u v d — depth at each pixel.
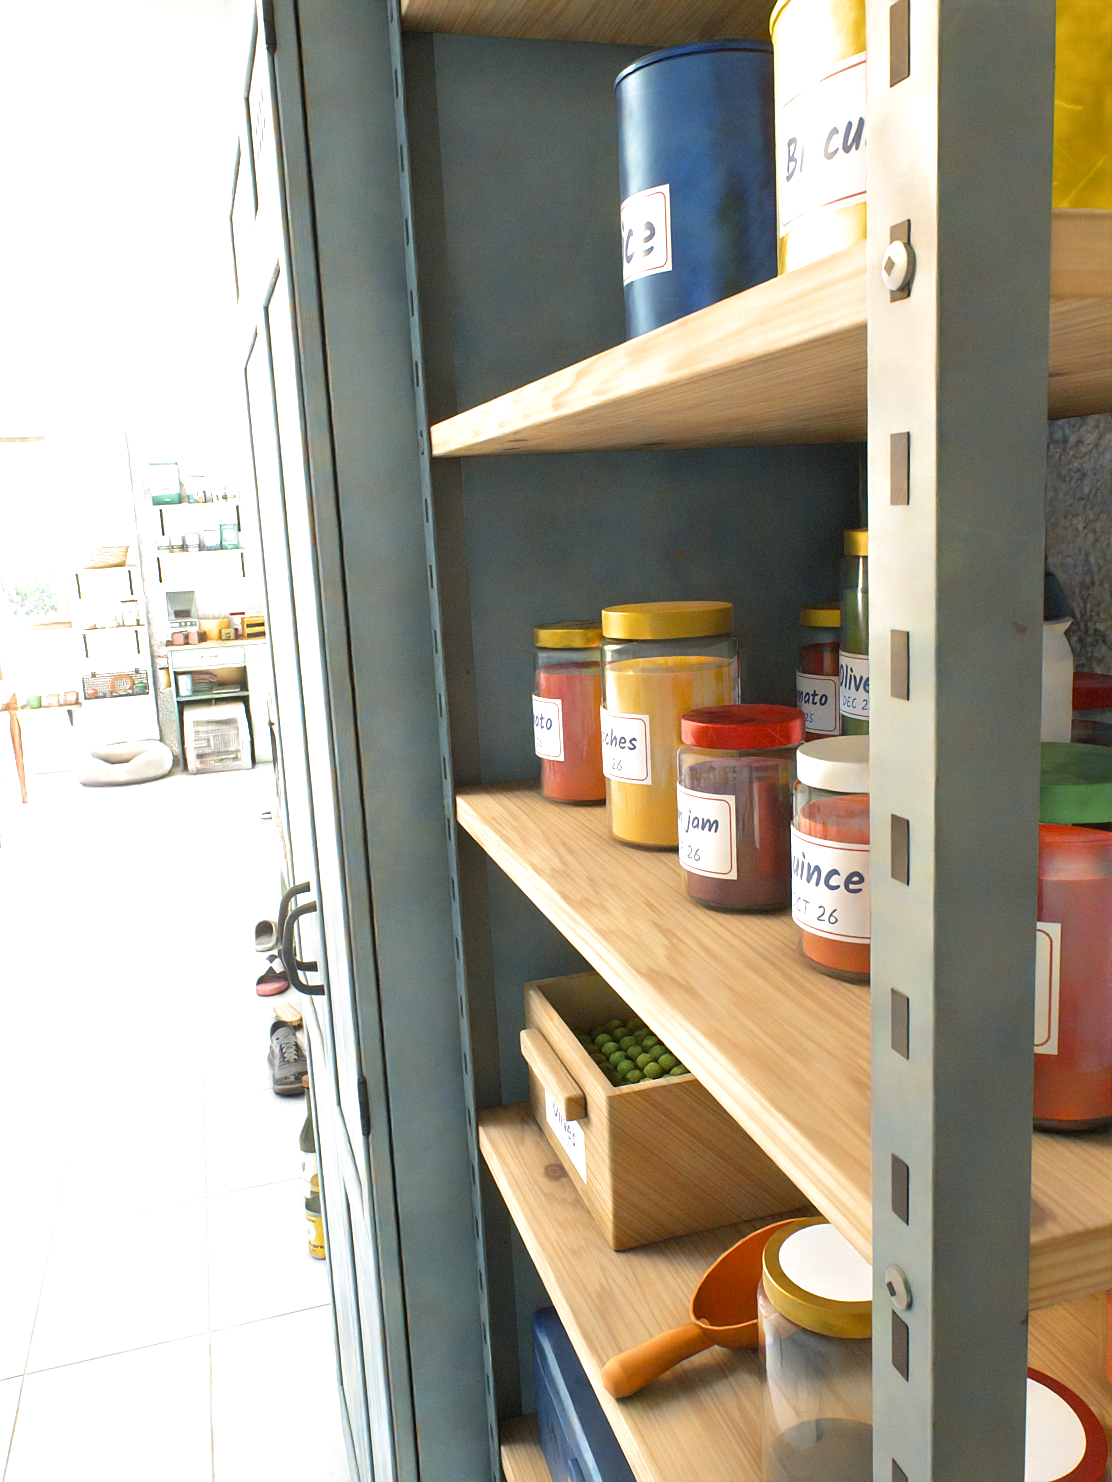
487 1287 1.034
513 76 0.937
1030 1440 0.479
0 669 6.642
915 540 0.307
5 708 7.702
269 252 1.025
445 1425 1.109
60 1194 2.838
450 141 0.931
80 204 2.965
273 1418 2.087
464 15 0.858
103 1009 3.928
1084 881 0.392
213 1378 2.193
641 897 0.680
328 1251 1.847
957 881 0.317
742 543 1.056
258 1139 3.041
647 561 1.033
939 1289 0.337
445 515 0.947
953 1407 0.345
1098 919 0.395
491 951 1.017
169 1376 2.204
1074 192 0.373
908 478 0.307
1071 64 0.366
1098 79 0.367
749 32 0.916
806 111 0.414
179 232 3.323
